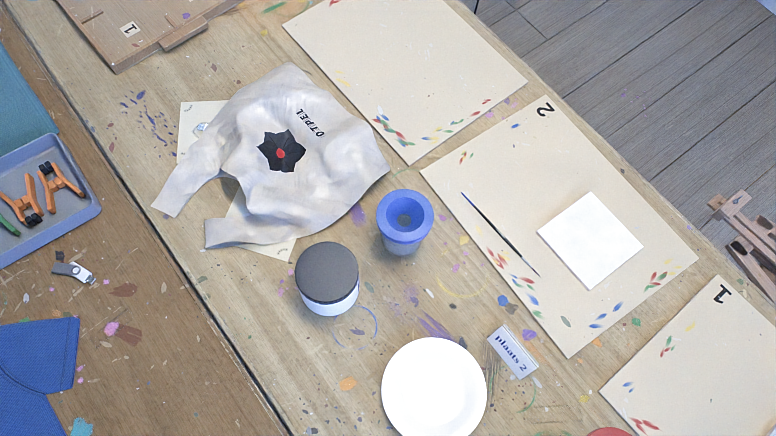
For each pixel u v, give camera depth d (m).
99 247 0.959
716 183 1.883
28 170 1.007
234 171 0.940
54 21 1.139
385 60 1.116
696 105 2.001
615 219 0.990
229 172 0.940
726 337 0.924
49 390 0.865
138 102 1.072
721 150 1.933
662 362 0.905
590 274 0.950
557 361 0.909
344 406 0.873
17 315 0.911
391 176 1.028
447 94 1.090
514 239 0.979
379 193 1.014
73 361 0.880
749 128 1.970
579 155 1.047
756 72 2.064
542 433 0.866
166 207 0.987
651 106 1.993
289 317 0.923
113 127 1.049
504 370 0.901
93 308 0.919
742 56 2.091
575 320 0.927
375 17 1.157
